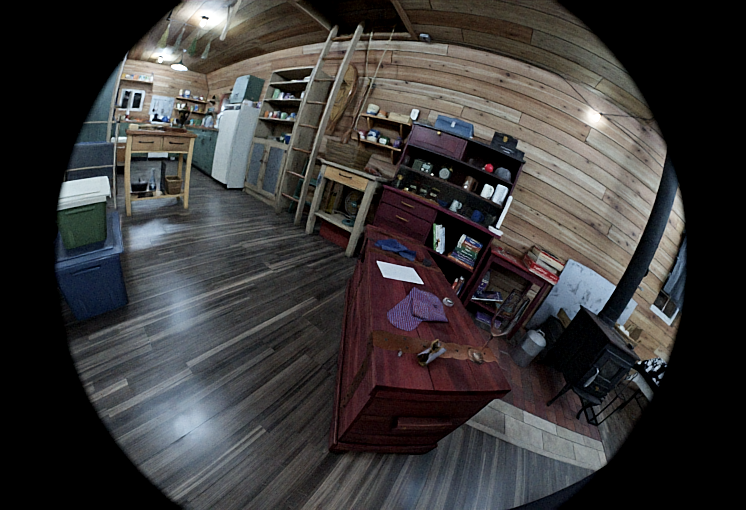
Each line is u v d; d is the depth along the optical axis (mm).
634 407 862
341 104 2173
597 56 551
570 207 1421
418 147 1705
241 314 994
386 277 783
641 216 1023
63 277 311
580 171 1296
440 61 1522
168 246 1178
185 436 393
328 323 1188
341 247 2229
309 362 904
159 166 2866
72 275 349
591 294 1400
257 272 1364
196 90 3448
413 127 1678
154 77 2352
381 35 1532
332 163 1906
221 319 906
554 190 1468
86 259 407
